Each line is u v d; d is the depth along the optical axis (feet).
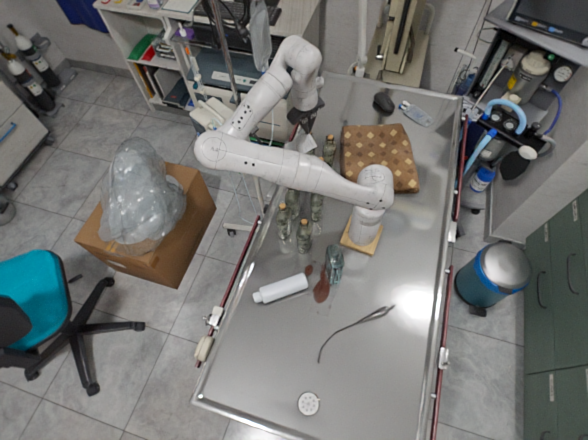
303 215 4.036
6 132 7.574
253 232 4.041
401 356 3.272
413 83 5.627
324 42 7.290
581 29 3.736
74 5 7.984
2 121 7.436
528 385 5.475
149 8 6.674
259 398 3.125
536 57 4.287
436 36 6.502
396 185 4.123
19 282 4.835
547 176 5.373
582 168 4.981
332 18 6.796
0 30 8.281
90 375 5.934
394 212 4.032
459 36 6.378
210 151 2.566
